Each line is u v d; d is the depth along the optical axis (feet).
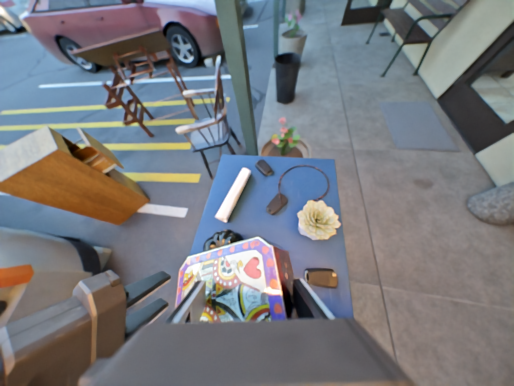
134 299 0.550
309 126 6.614
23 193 3.234
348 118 6.580
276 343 0.170
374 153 5.554
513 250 3.723
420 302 3.458
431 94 6.716
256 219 1.458
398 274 3.751
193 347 0.165
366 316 3.447
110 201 4.649
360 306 3.542
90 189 4.089
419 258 3.861
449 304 3.387
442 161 5.091
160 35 5.237
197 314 0.332
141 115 7.206
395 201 4.625
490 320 3.198
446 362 2.991
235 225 1.453
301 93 7.851
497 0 4.834
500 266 3.604
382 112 6.522
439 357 3.032
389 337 3.245
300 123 6.770
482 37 5.135
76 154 4.356
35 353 0.341
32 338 0.356
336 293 1.115
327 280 1.119
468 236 3.971
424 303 3.442
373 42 9.609
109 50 5.184
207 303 0.392
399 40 9.079
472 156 5.055
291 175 1.654
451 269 3.681
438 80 6.516
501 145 4.474
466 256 3.771
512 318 3.176
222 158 1.889
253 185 1.647
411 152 5.396
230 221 1.478
